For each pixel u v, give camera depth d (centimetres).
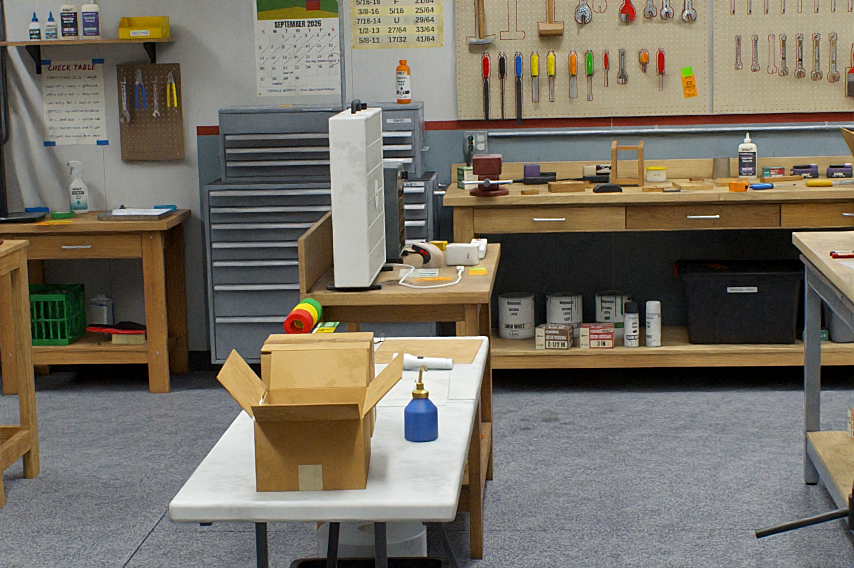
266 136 789.7
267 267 790.0
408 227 782.2
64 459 683.9
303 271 530.3
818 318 608.2
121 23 809.8
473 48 812.8
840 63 801.1
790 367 819.8
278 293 791.5
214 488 358.9
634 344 774.6
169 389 801.6
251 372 379.2
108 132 834.8
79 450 697.6
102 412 764.4
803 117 808.6
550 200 757.2
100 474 659.7
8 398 798.2
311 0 817.3
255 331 795.2
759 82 805.2
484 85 812.2
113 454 689.7
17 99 835.6
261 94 826.1
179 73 825.2
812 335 609.3
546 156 820.6
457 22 811.5
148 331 796.1
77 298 835.6
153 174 836.3
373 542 464.0
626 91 810.5
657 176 801.7
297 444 353.4
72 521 598.5
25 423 652.7
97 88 831.6
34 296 803.3
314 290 537.6
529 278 830.3
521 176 820.7
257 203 785.7
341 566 445.1
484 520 586.6
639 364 770.1
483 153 818.0
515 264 829.8
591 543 558.2
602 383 795.9
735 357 766.4
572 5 806.2
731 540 557.3
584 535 566.9
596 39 807.8
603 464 654.5
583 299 829.9
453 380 456.5
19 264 642.7
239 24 821.8
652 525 575.8
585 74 810.7
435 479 361.2
